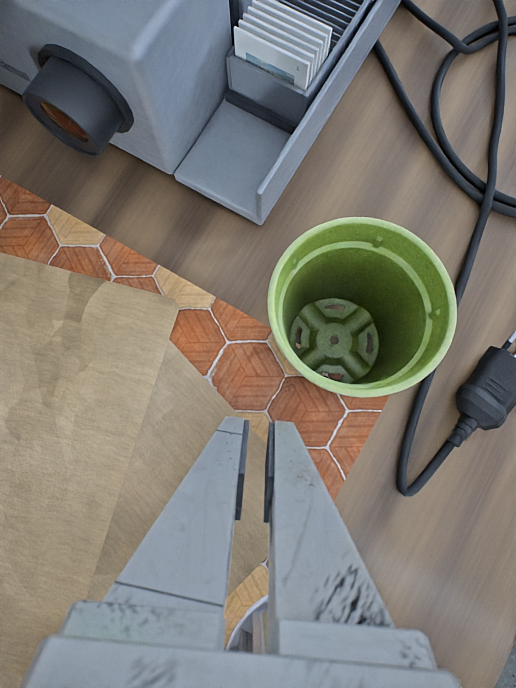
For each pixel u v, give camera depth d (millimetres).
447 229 350
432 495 315
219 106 348
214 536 125
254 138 342
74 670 76
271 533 143
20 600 301
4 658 295
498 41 379
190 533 125
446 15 385
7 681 294
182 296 341
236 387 328
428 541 309
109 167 364
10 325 338
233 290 344
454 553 308
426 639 100
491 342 333
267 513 157
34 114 295
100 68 262
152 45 245
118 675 76
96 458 317
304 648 95
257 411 325
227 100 345
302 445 167
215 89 331
